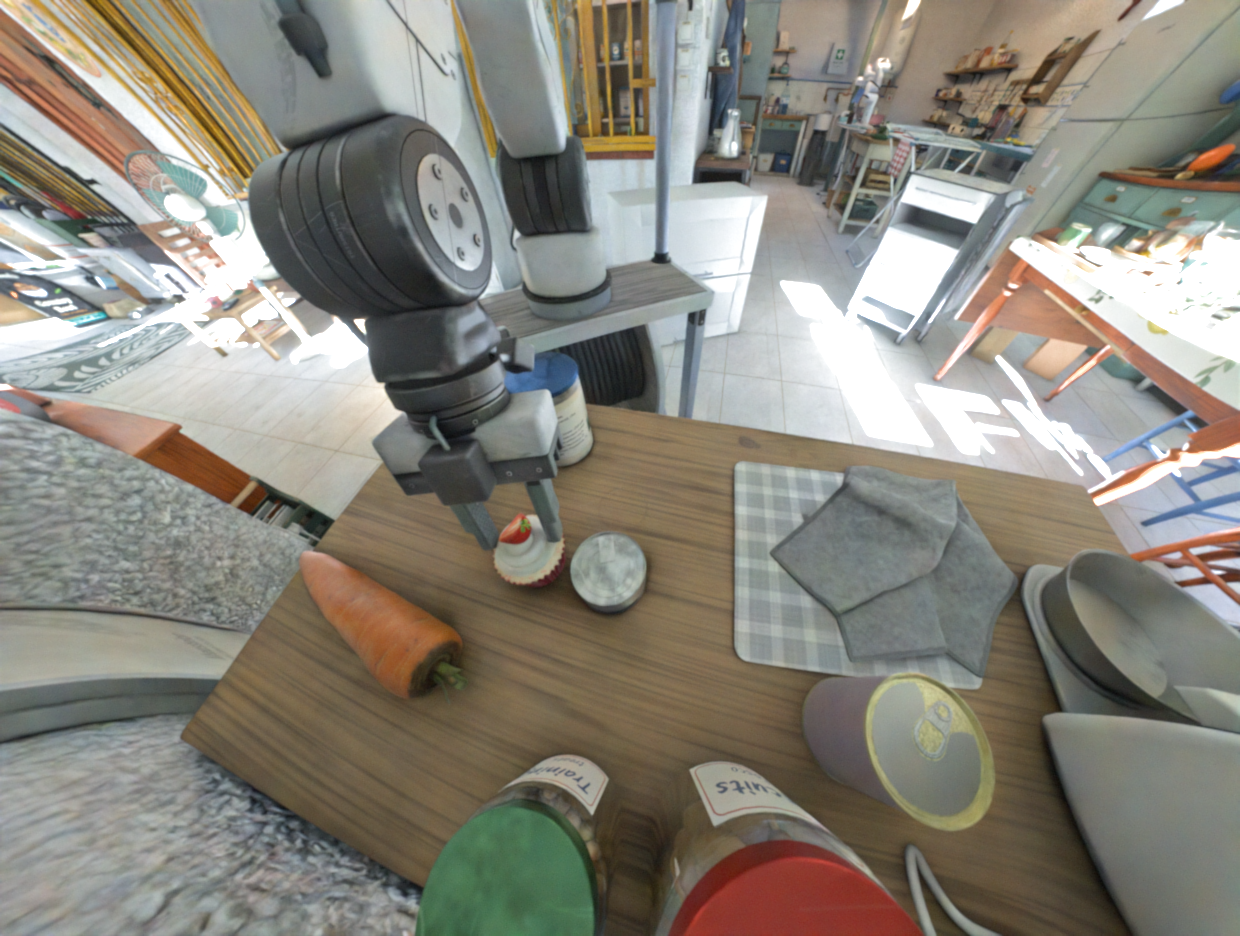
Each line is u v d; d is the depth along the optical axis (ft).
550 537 0.865
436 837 0.631
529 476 0.677
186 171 4.321
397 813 0.654
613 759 0.726
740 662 0.845
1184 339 2.187
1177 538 3.600
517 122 1.120
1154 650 0.749
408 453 0.609
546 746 0.742
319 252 0.360
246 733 0.731
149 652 0.972
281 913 0.464
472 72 5.001
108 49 5.758
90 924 0.414
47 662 0.759
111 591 1.272
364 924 0.493
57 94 7.120
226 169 7.035
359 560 1.043
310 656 0.857
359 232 0.346
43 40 5.984
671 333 6.240
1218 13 4.958
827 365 5.935
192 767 0.690
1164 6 6.934
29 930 0.408
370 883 0.579
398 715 0.776
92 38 5.603
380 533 1.105
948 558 0.960
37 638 0.854
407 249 0.365
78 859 0.475
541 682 0.827
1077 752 0.598
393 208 0.333
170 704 0.838
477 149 5.983
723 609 0.930
